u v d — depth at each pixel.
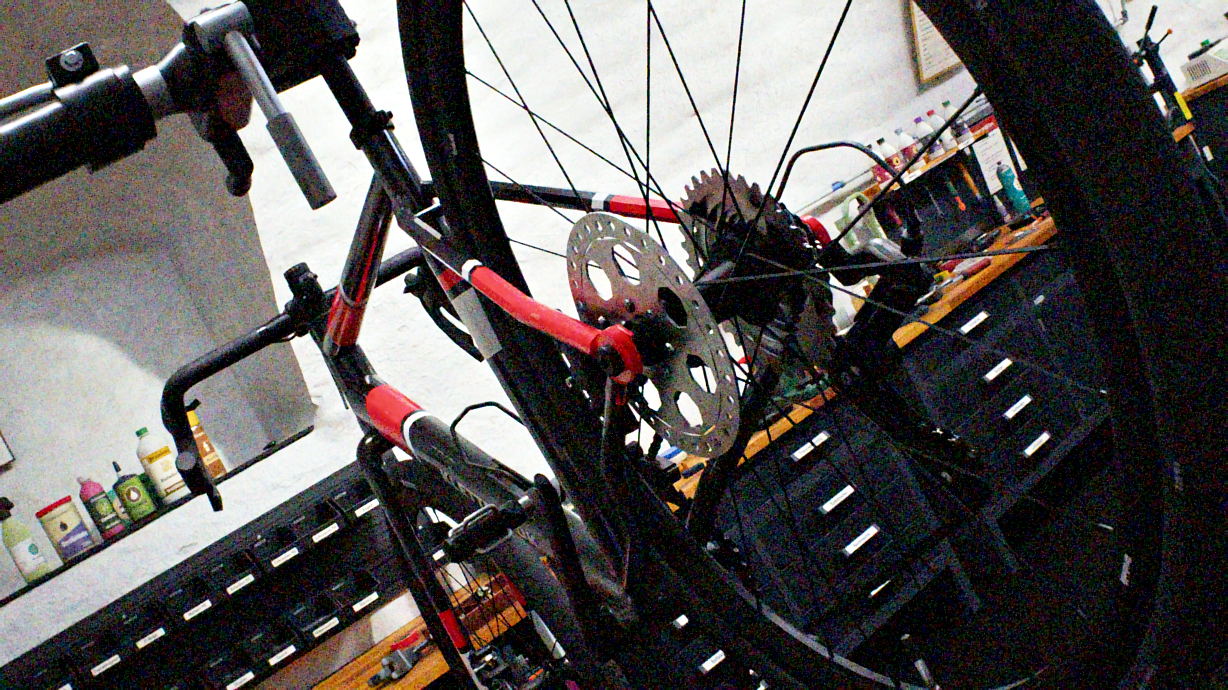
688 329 0.699
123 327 3.797
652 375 0.764
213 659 3.293
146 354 3.812
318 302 1.631
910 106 4.999
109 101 1.024
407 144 3.554
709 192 0.772
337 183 3.444
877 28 4.805
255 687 3.361
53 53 2.925
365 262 1.306
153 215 3.686
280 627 3.352
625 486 0.857
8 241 3.472
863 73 4.786
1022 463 3.987
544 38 3.755
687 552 0.983
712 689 3.273
